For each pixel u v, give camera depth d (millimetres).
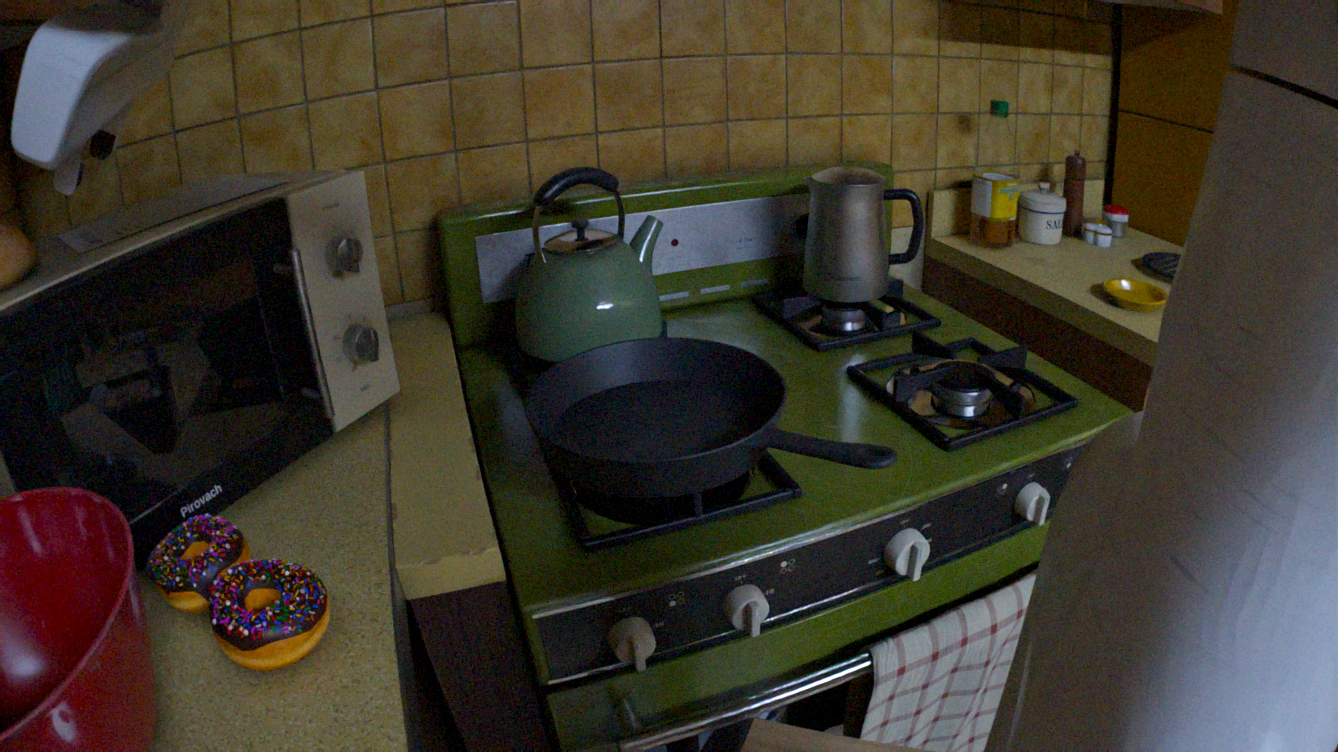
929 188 1404
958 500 745
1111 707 156
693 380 861
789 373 982
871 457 598
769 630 704
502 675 684
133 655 314
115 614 294
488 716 698
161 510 538
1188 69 1274
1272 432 141
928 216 1415
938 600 793
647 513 710
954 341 1028
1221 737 129
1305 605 130
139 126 837
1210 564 149
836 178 1045
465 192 1086
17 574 373
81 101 288
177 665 438
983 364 981
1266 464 142
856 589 732
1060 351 1139
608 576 628
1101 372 1057
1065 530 263
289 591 478
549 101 1084
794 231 1221
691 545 666
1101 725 155
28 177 771
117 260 483
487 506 661
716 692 708
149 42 335
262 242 628
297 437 698
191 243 550
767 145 1245
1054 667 188
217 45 850
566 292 908
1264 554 139
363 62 953
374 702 439
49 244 588
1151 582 162
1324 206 125
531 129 1090
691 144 1195
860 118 1292
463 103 1035
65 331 435
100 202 845
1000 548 805
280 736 397
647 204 1112
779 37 1181
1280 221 137
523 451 820
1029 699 198
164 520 541
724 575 655
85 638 399
